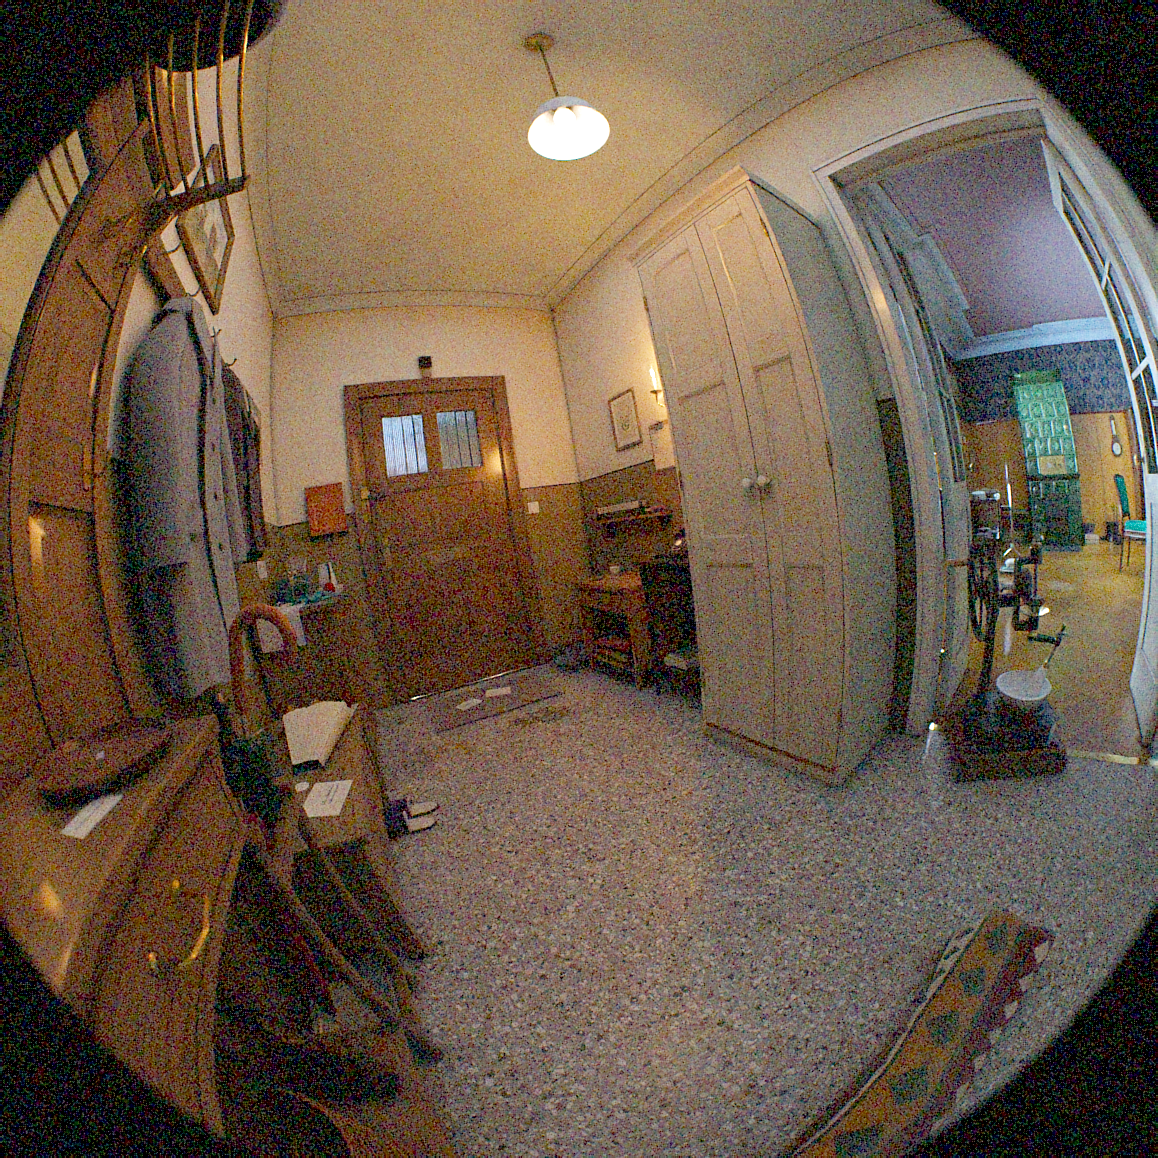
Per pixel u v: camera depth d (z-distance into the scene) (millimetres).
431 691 2697
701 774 1426
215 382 711
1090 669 872
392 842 1196
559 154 813
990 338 3239
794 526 1178
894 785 1008
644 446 2456
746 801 1203
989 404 3852
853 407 1072
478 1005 562
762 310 1066
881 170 790
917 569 1172
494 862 1099
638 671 2292
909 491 1168
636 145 1324
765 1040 368
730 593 1471
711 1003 508
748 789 1265
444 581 2743
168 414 510
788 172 1081
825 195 993
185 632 578
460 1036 465
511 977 653
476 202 1660
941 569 1183
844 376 1053
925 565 1146
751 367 1164
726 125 1114
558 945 754
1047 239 902
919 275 2377
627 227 2031
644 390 2338
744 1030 412
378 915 664
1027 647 1385
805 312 954
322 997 363
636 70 806
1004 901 366
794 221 999
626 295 2249
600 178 1589
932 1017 178
